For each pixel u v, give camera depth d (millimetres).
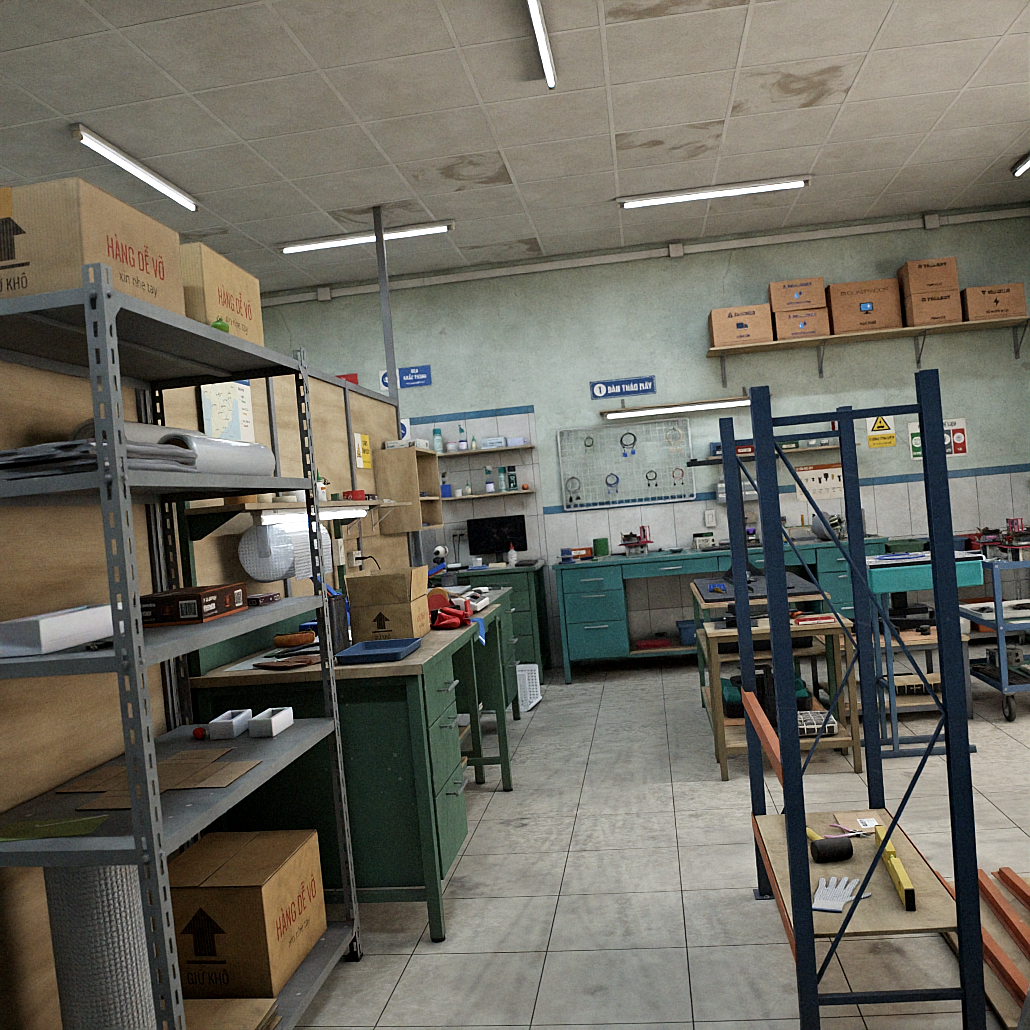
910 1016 2225
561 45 4021
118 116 4283
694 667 7030
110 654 1785
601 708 5946
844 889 2359
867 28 4071
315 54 3899
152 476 1879
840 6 3858
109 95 4067
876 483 7210
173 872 2510
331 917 3132
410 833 2929
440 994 2559
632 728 5358
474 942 2859
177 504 2976
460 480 7651
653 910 2969
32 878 2168
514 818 3989
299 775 2976
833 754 4470
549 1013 2411
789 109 4927
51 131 4359
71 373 2476
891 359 7179
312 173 5257
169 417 3041
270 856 2578
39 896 2185
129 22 3494
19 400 2290
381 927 3022
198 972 2399
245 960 2380
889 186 6407
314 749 2967
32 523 2300
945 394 7129
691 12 3820
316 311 7793
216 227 6031
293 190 5498
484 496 7523
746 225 7113
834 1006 2308
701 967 2575
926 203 6889
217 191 5383
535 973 2631
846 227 7187
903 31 4121
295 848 2629
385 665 2878
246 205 5674
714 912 2911
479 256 7347
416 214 6166
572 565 6786
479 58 4075
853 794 3874
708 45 4129
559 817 3949
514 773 4669
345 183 5467
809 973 2111
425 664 2887
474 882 3332
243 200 5582
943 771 4046
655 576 7451
